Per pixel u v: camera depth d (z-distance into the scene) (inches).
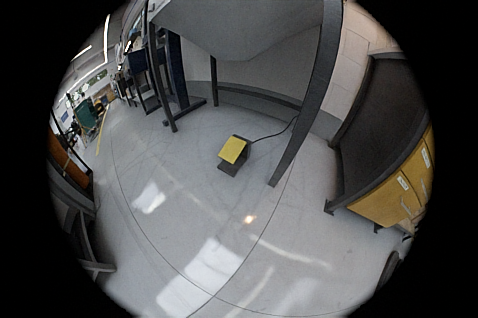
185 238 13.90
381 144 8.05
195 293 6.89
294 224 16.13
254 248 13.69
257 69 29.45
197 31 10.07
